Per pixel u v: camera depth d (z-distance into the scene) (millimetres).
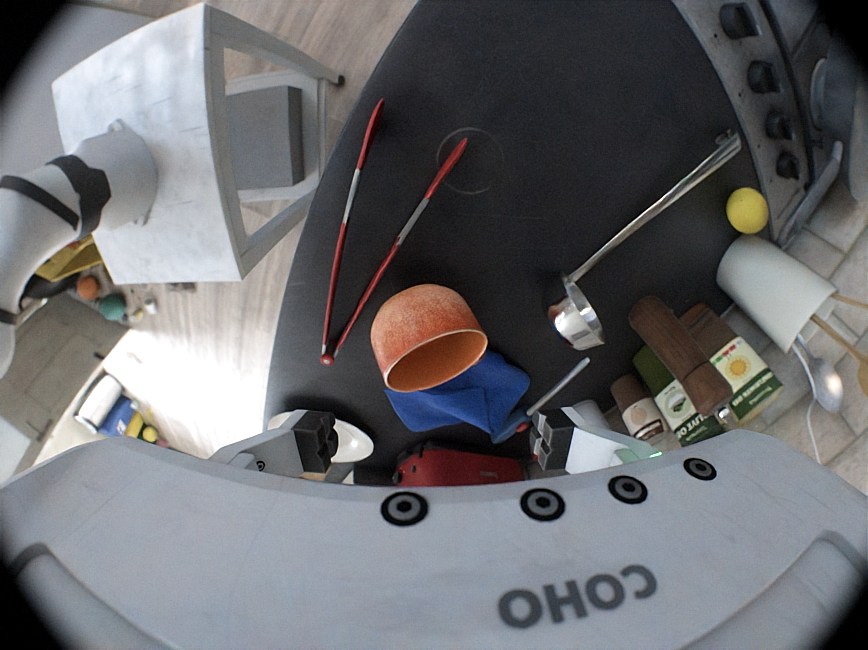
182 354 1498
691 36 104
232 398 1857
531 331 327
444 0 112
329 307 252
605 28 118
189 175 270
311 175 753
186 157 252
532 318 313
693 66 124
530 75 151
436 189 212
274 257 1145
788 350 192
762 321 213
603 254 255
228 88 510
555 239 248
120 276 342
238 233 373
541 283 282
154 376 1642
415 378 280
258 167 625
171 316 1278
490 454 522
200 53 167
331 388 373
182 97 197
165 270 359
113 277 339
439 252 251
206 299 1239
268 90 489
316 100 601
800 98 89
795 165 137
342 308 284
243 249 395
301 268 248
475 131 182
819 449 141
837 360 148
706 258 266
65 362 800
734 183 195
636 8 101
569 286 280
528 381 368
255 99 496
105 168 167
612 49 130
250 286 1228
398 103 163
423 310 213
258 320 1375
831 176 86
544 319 316
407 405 391
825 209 171
